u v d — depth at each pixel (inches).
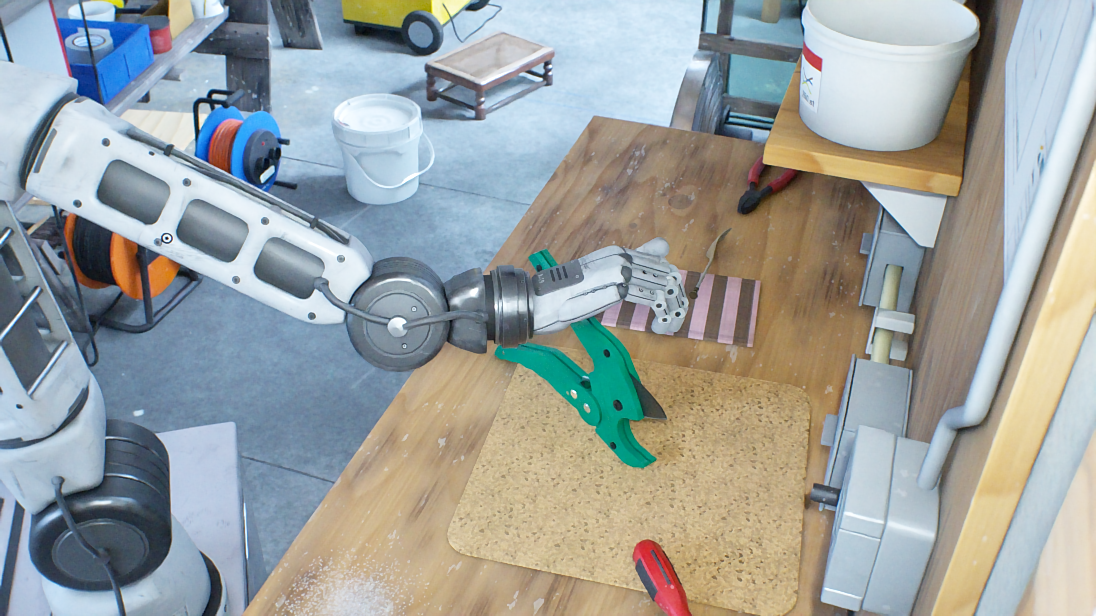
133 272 101.68
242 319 105.91
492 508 40.48
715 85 117.69
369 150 118.51
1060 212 15.22
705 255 54.78
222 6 138.68
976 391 17.16
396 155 120.41
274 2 153.32
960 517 18.21
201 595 45.39
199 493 53.82
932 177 31.90
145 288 102.26
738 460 42.69
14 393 35.93
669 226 57.00
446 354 48.07
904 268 41.60
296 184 126.43
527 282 32.48
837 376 47.13
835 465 33.00
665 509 40.53
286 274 31.22
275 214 30.56
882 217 41.80
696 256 54.70
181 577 44.33
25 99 29.13
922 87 31.41
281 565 38.31
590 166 62.19
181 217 30.27
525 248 55.12
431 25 154.67
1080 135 14.35
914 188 32.28
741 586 37.64
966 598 18.61
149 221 30.65
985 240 23.12
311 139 136.64
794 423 44.48
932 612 19.11
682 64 156.77
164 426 93.36
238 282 30.71
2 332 35.14
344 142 119.47
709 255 54.19
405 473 42.06
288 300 31.00
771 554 38.82
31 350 36.69
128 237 30.22
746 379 46.73
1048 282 14.97
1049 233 15.30
